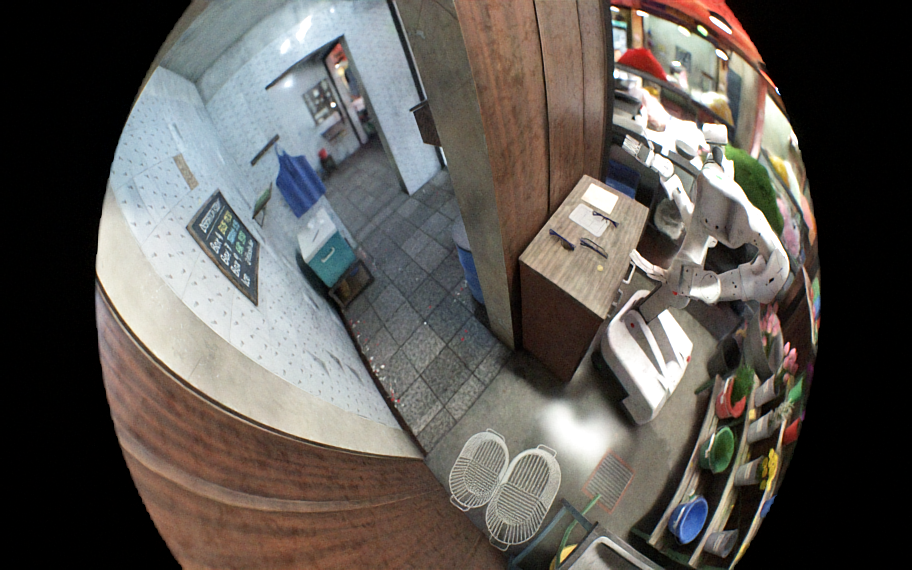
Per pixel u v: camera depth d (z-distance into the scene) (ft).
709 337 3.591
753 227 0.596
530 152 2.397
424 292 7.006
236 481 0.744
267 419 1.487
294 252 6.732
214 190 2.427
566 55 1.968
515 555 3.019
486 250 3.284
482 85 1.548
